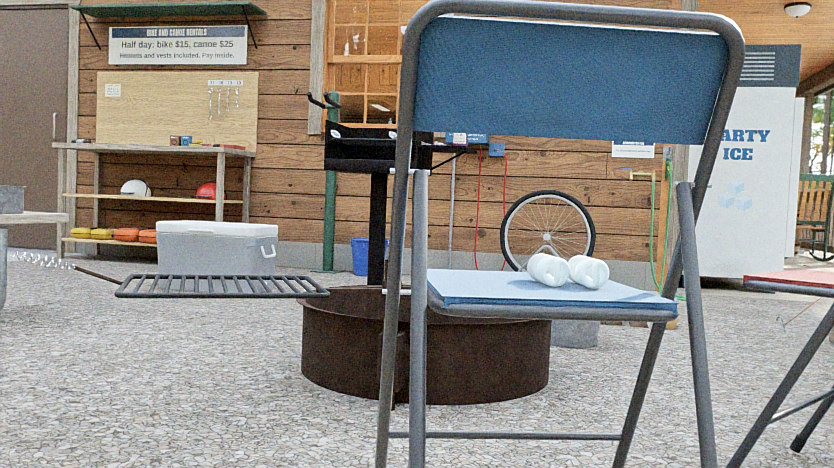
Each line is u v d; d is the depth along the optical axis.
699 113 0.965
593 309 0.922
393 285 1.047
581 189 5.071
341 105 5.253
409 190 5.349
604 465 1.571
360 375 2.020
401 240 1.014
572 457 1.613
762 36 8.231
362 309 2.695
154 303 3.539
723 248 5.172
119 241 5.368
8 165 6.126
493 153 5.109
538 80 0.926
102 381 2.079
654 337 1.127
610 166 5.020
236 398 1.964
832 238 9.309
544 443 1.700
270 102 5.568
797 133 5.043
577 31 0.899
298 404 1.932
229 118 5.626
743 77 5.098
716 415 1.996
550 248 4.926
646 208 4.978
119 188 5.893
